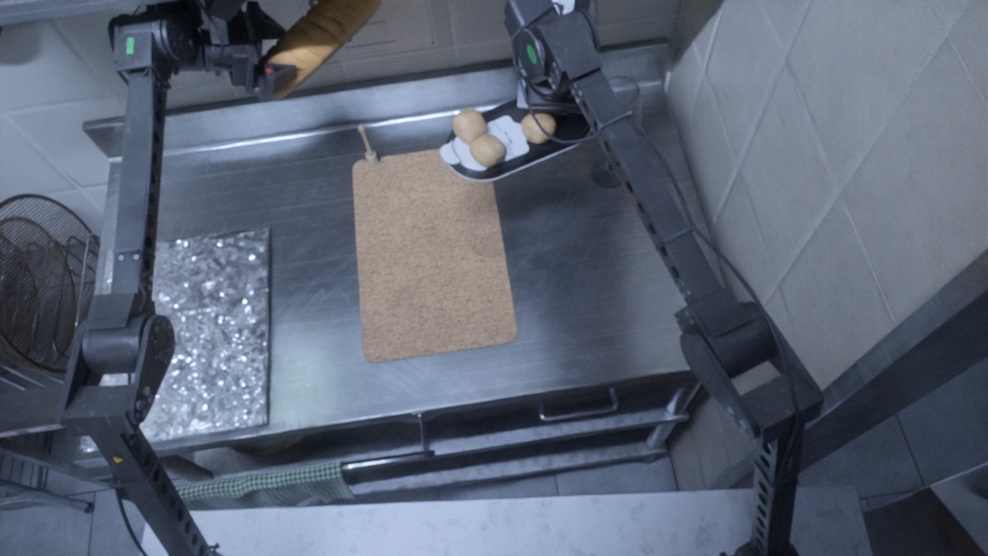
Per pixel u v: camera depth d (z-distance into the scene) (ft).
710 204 4.371
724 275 4.307
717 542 3.687
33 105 4.257
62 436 6.952
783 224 3.356
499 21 4.176
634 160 2.613
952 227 2.152
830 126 2.786
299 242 4.331
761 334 2.422
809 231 3.101
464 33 4.221
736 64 3.635
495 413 4.263
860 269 2.721
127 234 2.743
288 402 3.892
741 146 3.732
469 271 4.173
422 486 6.010
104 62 4.043
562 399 4.196
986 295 2.058
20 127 4.403
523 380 3.875
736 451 4.585
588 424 5.073
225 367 3.953
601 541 3.720
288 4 3.865
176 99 4.374
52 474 6.793
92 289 5.024
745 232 3.858
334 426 3.867
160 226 4.435
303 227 4.376
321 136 4.674
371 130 4.674
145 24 2.925
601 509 3.789
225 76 4.266
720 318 2.437
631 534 3.727
